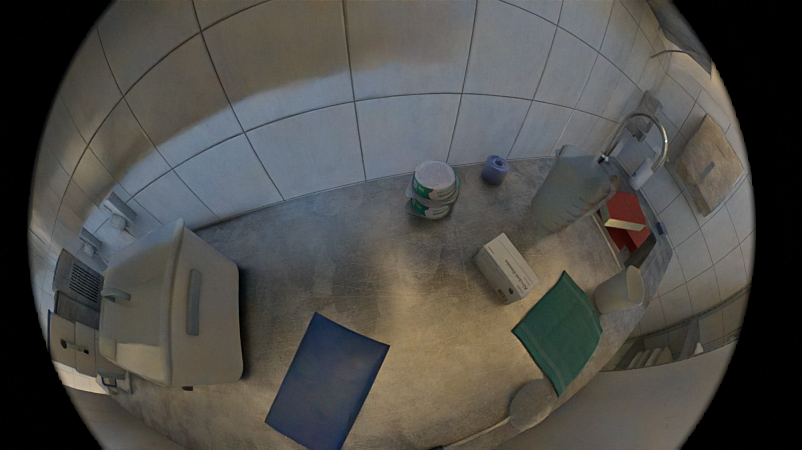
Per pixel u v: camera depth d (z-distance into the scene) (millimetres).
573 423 167
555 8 140
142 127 152
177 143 224
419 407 248
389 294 349
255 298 339
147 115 144
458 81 301
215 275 272
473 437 203
